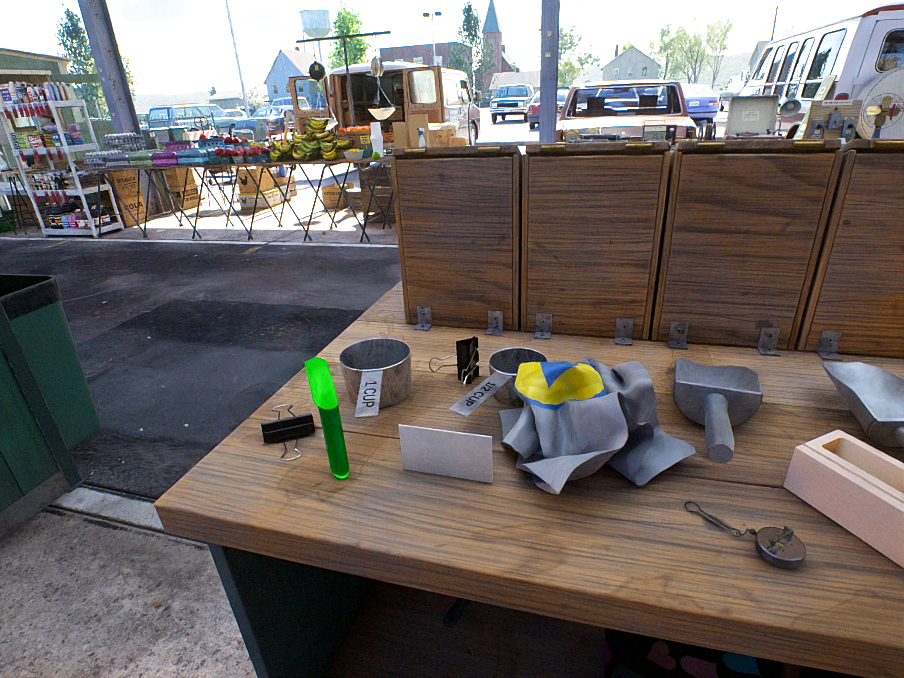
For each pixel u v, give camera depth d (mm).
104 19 5730
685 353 650
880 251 569
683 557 365
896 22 4585
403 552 383
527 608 368
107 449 1966
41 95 5039
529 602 365
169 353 2748
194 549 1492
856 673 313
